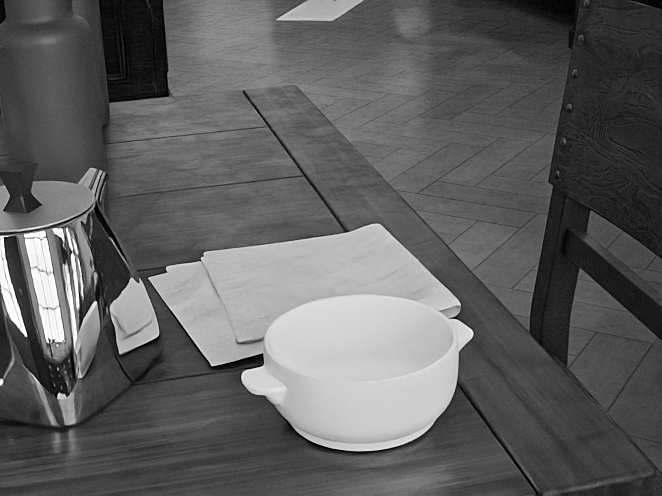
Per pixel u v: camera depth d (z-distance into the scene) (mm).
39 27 755
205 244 888
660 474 1065
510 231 2898
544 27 5422
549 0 6144
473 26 5495
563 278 1275
